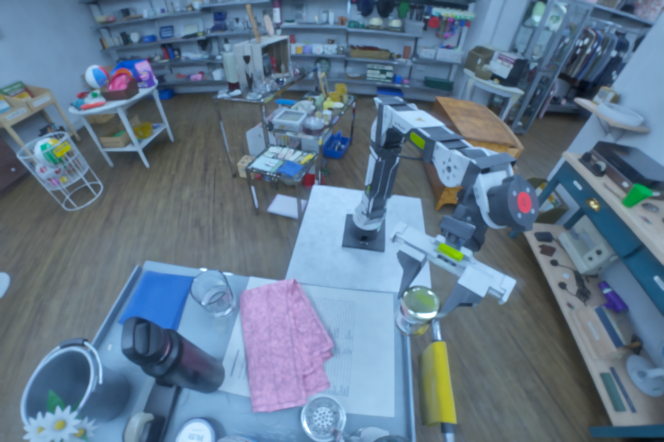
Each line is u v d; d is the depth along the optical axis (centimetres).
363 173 233.2
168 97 383.9
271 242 177.3
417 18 276.5
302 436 38.8
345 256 80.2
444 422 38.2
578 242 147.0
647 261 79.7
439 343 47.9
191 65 366.7
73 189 219.6
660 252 73.5
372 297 58.7
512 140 162.4
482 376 113.9
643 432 69.7
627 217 87.8
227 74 163.1
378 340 51.4
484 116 178.9
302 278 74.6
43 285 143.5
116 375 40.1
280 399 41.8
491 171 34.5
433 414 41.4
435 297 32.7
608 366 97.8
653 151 108.0
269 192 213.7
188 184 222.0
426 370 48.8
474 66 273.6
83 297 140.0
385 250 81.8
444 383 42.3
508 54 237.6
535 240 158.2
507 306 140.9
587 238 150.6
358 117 318.2
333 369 47.3
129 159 255.7
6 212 195.3
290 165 163.3
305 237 85.3
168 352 29.7
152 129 254.7
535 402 102.5
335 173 232.5
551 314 135.1
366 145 268.5
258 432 39.0
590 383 105.4
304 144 248.7
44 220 188.2
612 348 93.9
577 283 132.7
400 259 35.2
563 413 97.5
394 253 80.9
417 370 118.4
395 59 309.3
